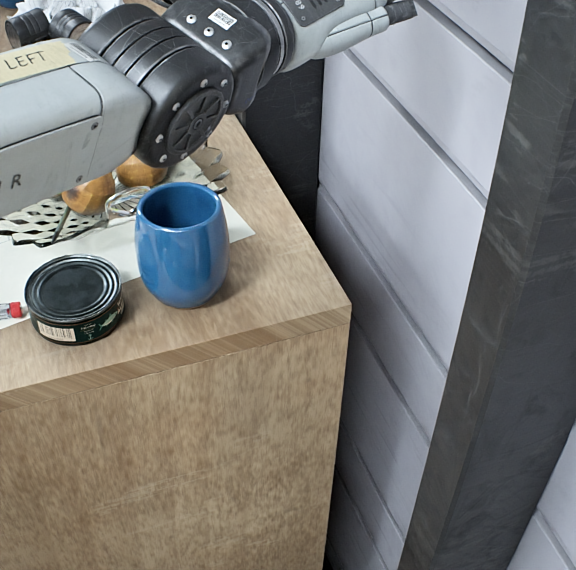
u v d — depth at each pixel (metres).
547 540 0.699
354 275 1.013
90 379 0.686
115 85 0.401
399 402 0.967
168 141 0.446
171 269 0.684
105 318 0.693
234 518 0.915
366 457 1.128
